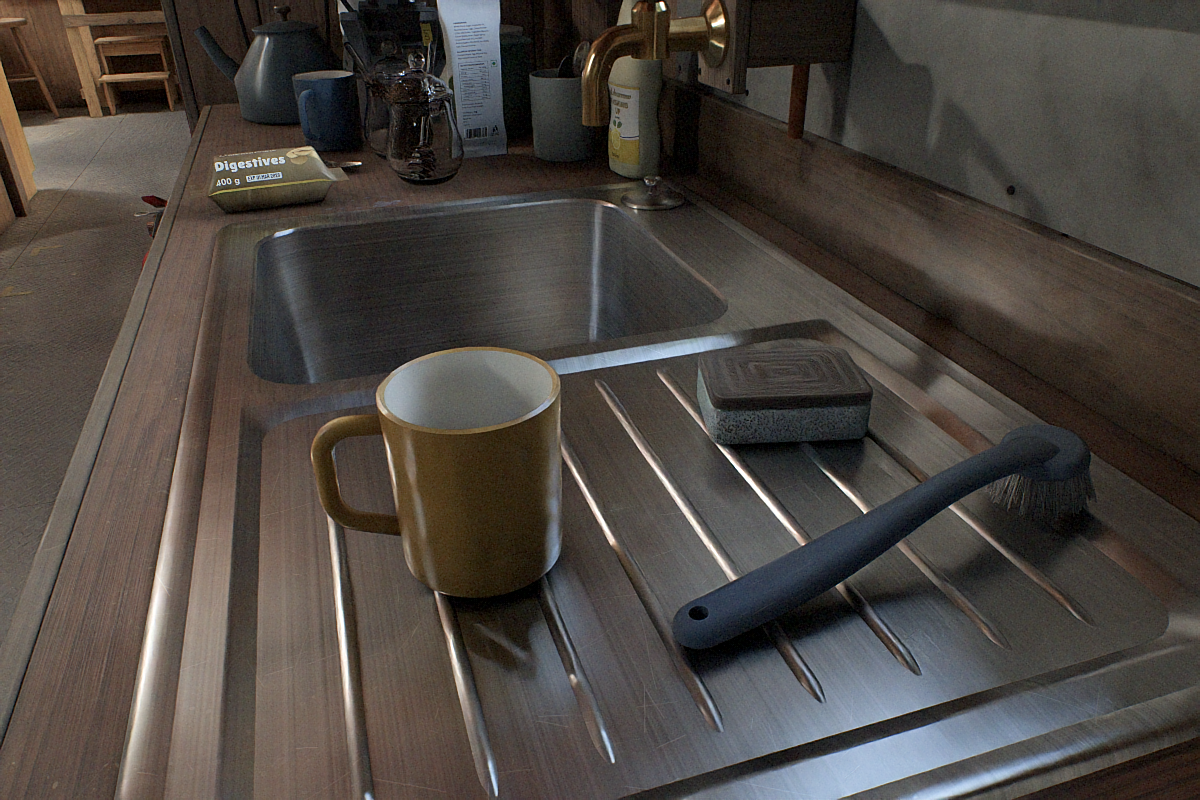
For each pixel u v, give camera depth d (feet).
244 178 2.996
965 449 1.692
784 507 1.528
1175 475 1.580
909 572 1.382
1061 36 1.765
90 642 1.259
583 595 1.348
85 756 1.087
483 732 1.116
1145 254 1.664
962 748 1.067
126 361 2.066
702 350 2.087
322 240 2.939
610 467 1.657
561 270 3.240
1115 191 1.704
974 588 1.347
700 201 3.070
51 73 20.450
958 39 2.041
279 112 4.330
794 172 2.743
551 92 3.486
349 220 2.962
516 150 3.832
